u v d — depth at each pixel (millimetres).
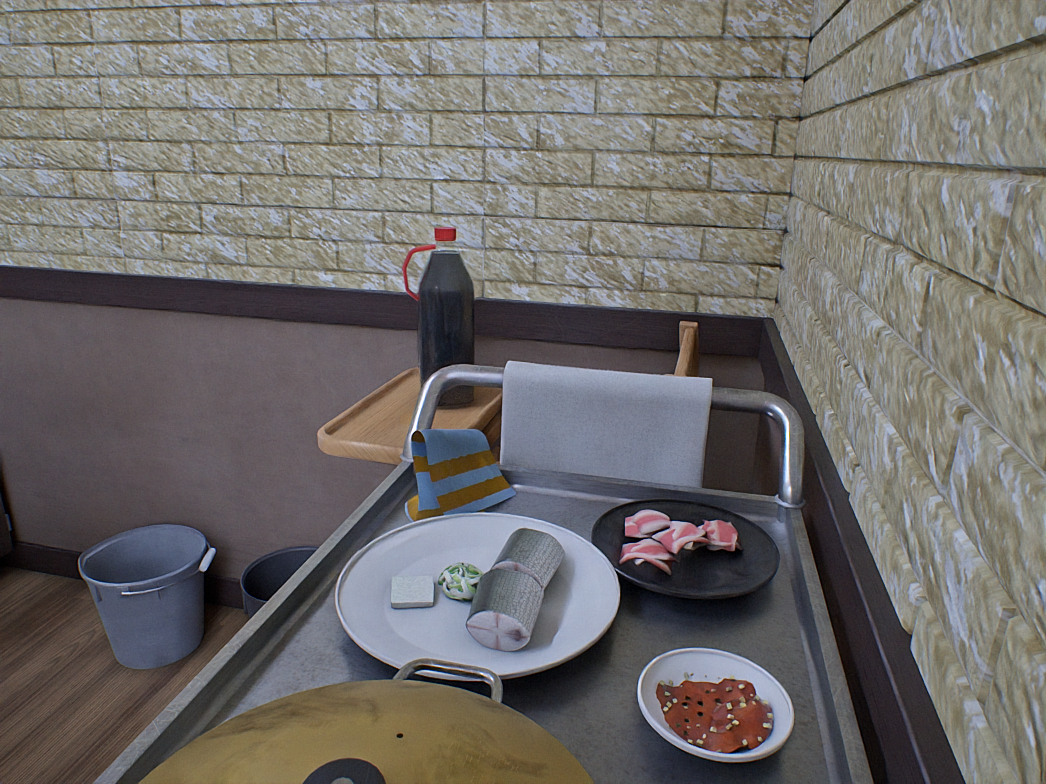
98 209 1711
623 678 523
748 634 574
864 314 710
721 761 429
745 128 1349
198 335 1756
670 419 814
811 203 1141
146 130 1623
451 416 1311
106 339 1821
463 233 1531
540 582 585
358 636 529
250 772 333
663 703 487
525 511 760
